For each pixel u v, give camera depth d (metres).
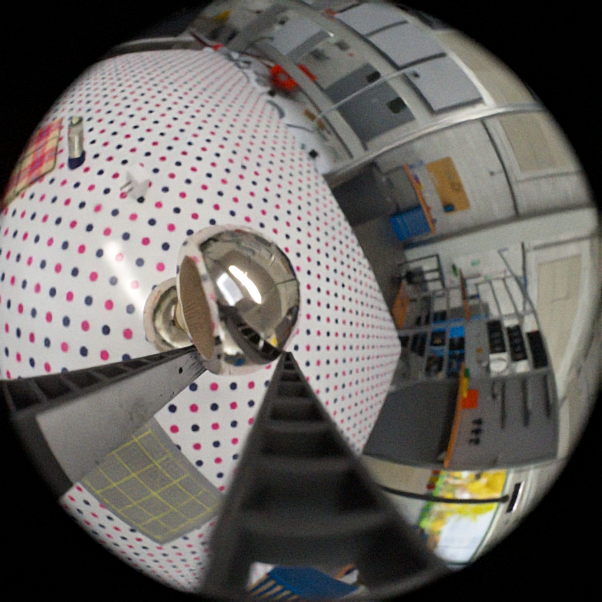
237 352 0.053
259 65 0.674
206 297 0.053
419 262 4.040
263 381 0.353
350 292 0.596
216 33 0.370
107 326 0.191
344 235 0.629
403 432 1.330
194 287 0.057
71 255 0.153
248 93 0.430
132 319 0.220
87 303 0.172
